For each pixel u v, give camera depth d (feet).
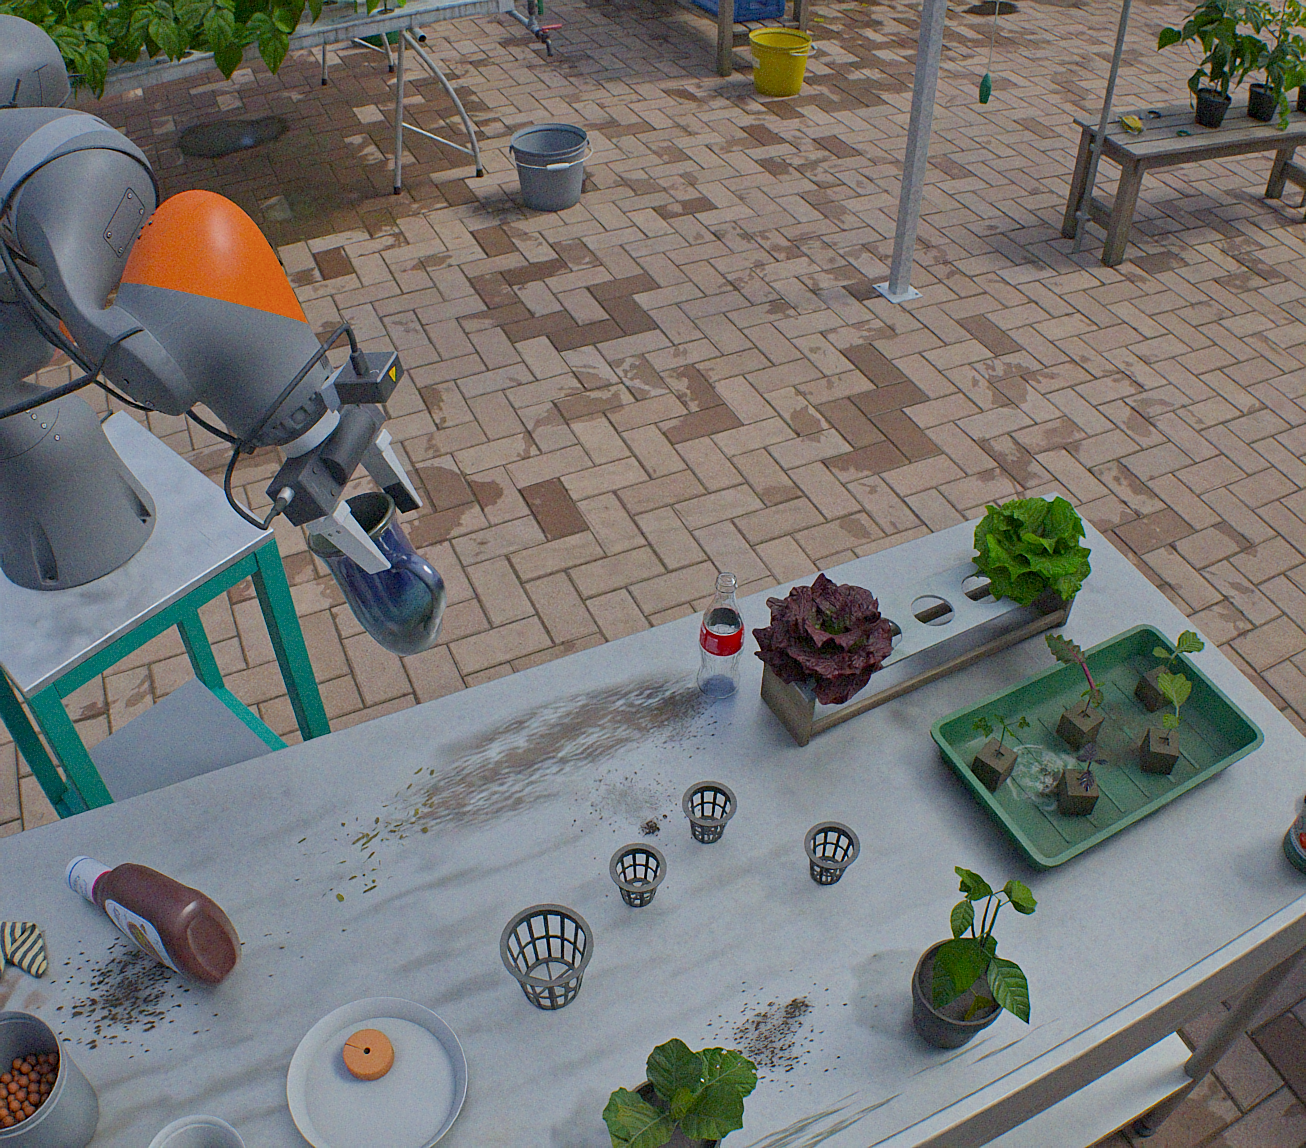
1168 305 12.214
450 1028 3.459
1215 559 9.197
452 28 19.022
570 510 9.652
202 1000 3.573
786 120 15.779
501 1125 3.300
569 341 11.531
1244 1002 4.767
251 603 8.874
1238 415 10.711
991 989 3.101
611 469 10.043
